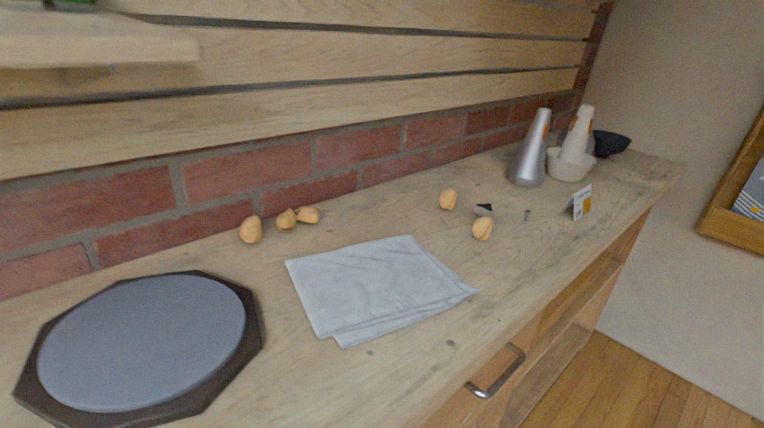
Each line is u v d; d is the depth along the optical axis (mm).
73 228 470
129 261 520
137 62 258
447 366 420
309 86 601
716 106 1196
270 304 475
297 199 694
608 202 854
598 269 1175
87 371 352
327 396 374
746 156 1172
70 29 256
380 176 832
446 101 848
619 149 1079
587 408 1318
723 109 1187
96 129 427
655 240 1413
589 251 661
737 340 1325
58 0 338
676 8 1197
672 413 1335
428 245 627
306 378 389
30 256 452
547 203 816
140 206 514
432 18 716
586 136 907
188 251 551
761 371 1303
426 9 696
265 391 372
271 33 519
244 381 379
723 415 1348
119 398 333
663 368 1508
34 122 389
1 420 325
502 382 546
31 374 350
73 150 420
